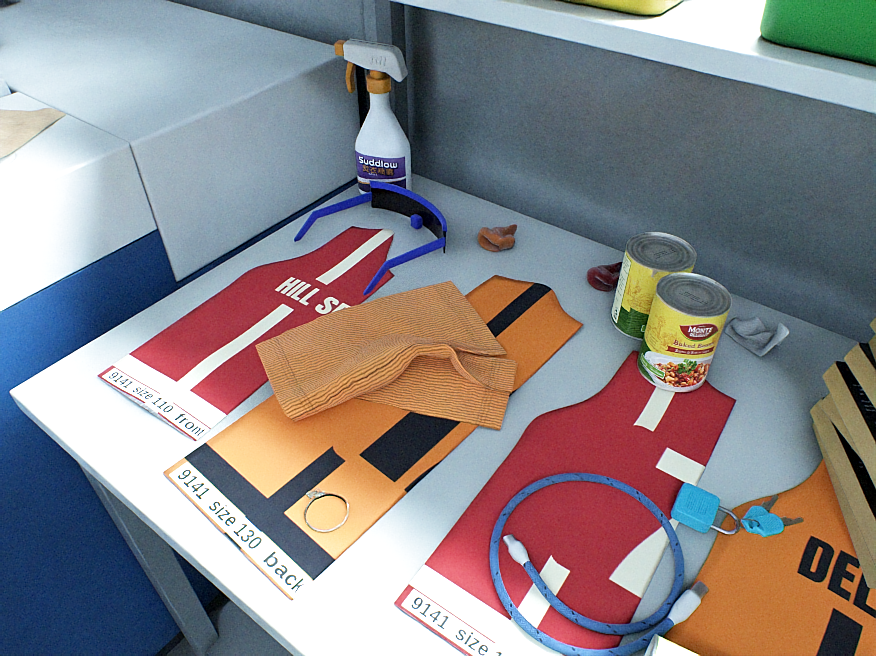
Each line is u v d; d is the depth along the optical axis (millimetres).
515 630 508
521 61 860
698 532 574
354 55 867
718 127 752
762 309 802
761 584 535
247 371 720
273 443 645
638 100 792
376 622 515
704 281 680
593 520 581
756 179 757
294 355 714
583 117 850
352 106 1043
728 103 730
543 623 512
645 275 705
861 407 563
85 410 680
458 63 922
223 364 724
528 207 986
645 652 497
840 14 375
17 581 884
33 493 849
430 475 620
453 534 571
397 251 894
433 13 902
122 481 614
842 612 517
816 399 691
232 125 872
